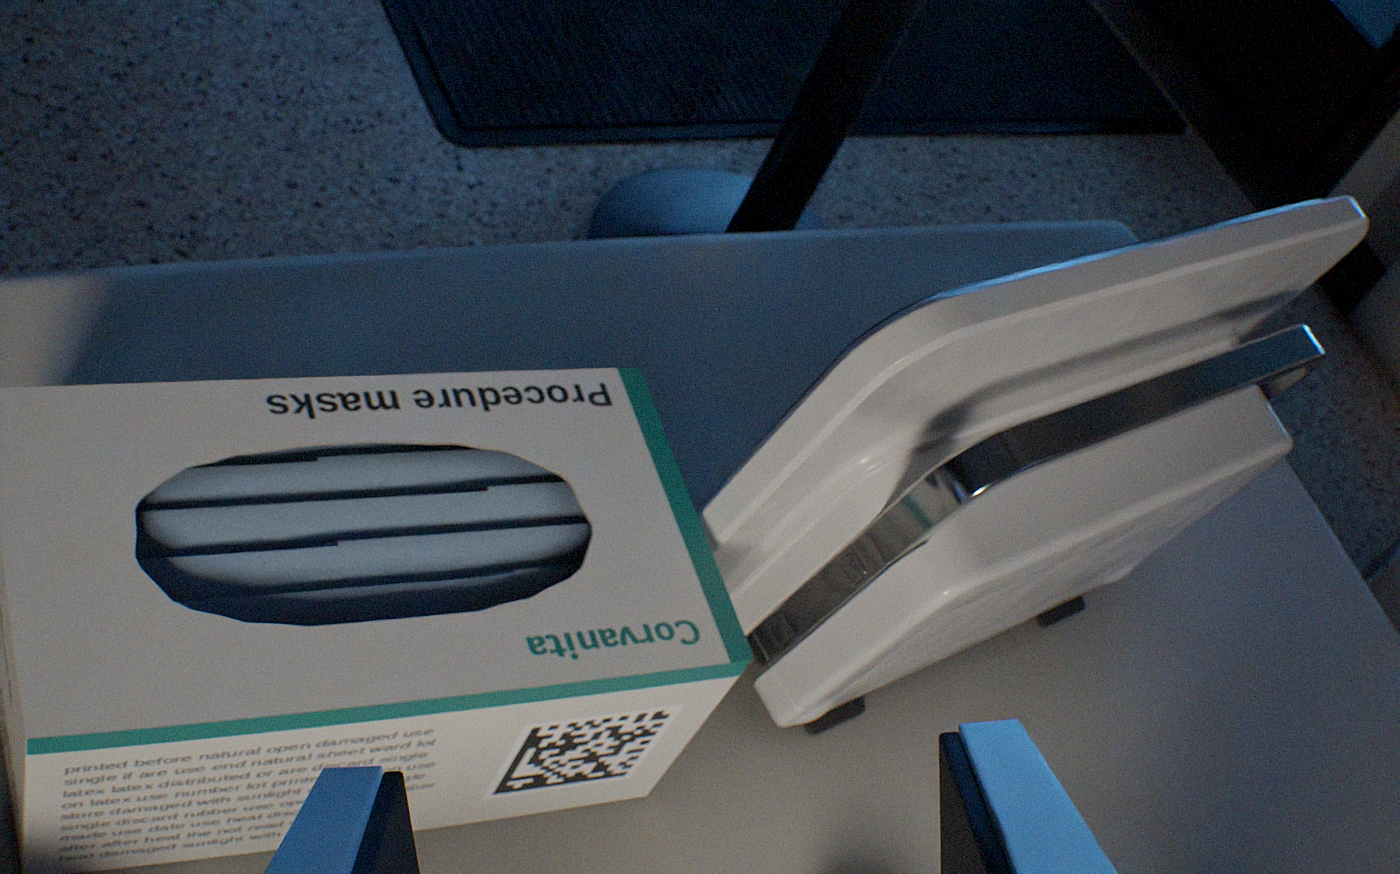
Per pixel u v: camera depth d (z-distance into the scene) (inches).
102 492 15.16
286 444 16.33
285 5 71.57
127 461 15.49
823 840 19.60
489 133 70.63
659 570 17.05
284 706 14.48
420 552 16.43
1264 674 24.24
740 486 17.29
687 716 17.44
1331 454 78.68
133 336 20.64
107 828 15.26
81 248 58.57
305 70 69.25
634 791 18.82
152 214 60.90
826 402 15.89
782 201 65.21
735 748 20.02
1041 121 87.86
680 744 18.05
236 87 67.03
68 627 14.14
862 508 17.48
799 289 25.97
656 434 18.26
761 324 25.12
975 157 83.42
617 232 68.17
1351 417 81.42
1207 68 98.88
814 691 18.88
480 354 22.64
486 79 72.72
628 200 69.76
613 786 18.47
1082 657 23.10
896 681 21.60
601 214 68.95
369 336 22.12
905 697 21.48
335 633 15.16
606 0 80.03
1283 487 27.36
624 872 18.37
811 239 26.90
